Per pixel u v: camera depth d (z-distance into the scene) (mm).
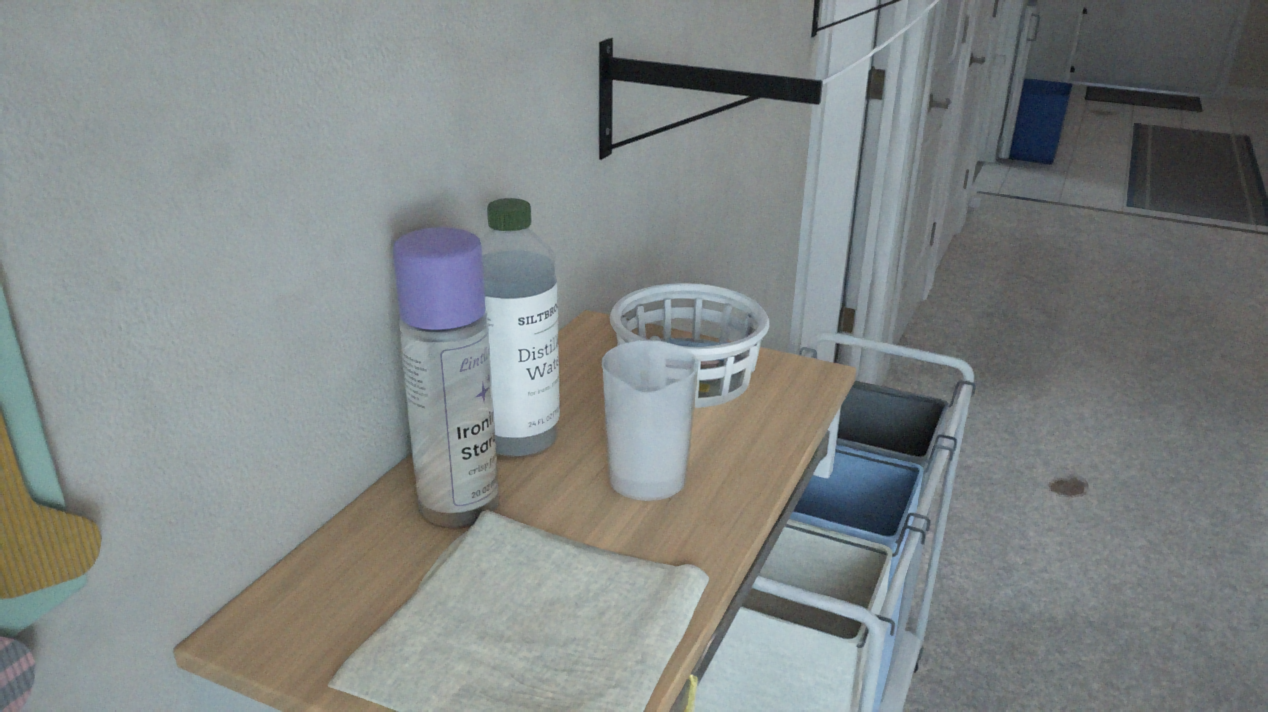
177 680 712
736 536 822
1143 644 2425
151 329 629
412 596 743
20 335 549
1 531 534
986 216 5100
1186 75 7554
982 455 3147
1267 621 2503
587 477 892
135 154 592
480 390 779
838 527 1621
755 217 1767
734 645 1477
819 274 3294
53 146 544
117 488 630
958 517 2860
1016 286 4321
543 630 716
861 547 1583
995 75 5727
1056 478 3042
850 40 2950
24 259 542
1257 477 3065
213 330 675
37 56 526
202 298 661
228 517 725
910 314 3958
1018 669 2345
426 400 769
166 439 658
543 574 769
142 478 646
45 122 537
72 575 581
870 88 3019
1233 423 3345
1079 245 4764
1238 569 2679
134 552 653
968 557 2703
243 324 699
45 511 556
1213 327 3995
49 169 545
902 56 2948
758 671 1478
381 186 806
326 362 789
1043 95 5769
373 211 803
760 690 1492
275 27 670
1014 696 2272
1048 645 2416
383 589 758
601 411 993
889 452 1815
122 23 567
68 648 621
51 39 531
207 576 718
